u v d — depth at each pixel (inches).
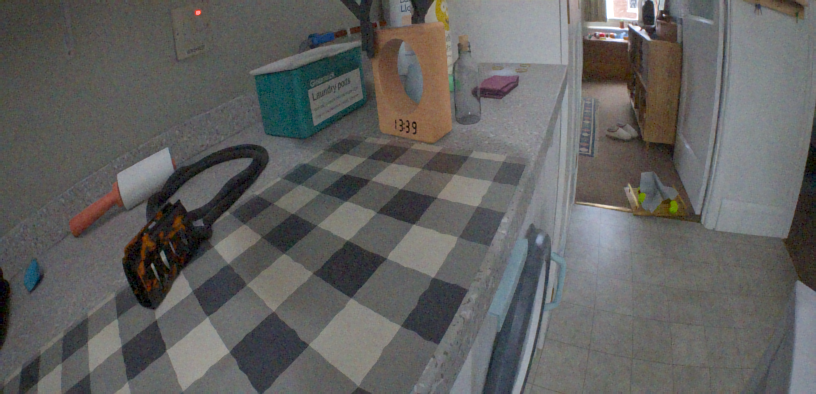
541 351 40.52
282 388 5.39
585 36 173.56
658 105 74.87
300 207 11.91
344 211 11.25
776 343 2.60
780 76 27.27
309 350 6.26
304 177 14.30
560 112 29.38
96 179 13.62
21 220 7.94
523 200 10.96
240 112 24.11
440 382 5.80
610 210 64.24
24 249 7.74
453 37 34.19
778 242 30.30
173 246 9.37
